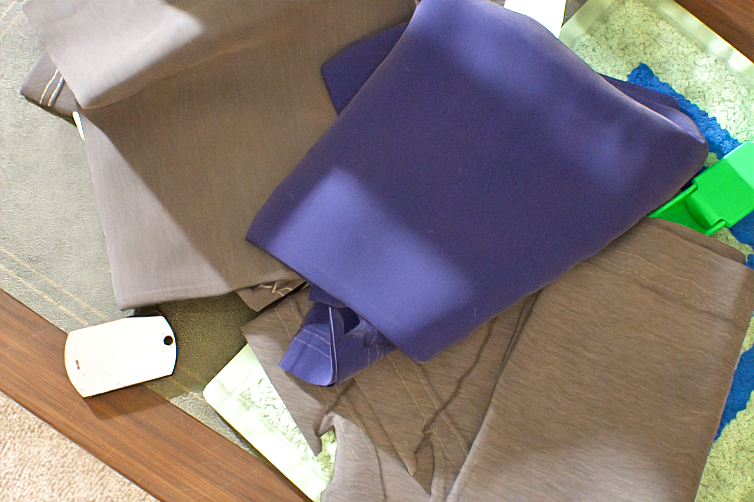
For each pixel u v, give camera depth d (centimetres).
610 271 48.1
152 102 51.4
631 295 47.8
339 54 51.7
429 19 50.2
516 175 48.3
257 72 51.9
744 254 49.9
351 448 46.7
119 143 50.4
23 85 52.1
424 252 47.4
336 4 51.3
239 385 47.9
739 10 54.2
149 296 48.1
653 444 46.3
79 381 48.0
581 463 46.2
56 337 48.8
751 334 48.8
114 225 49.2
